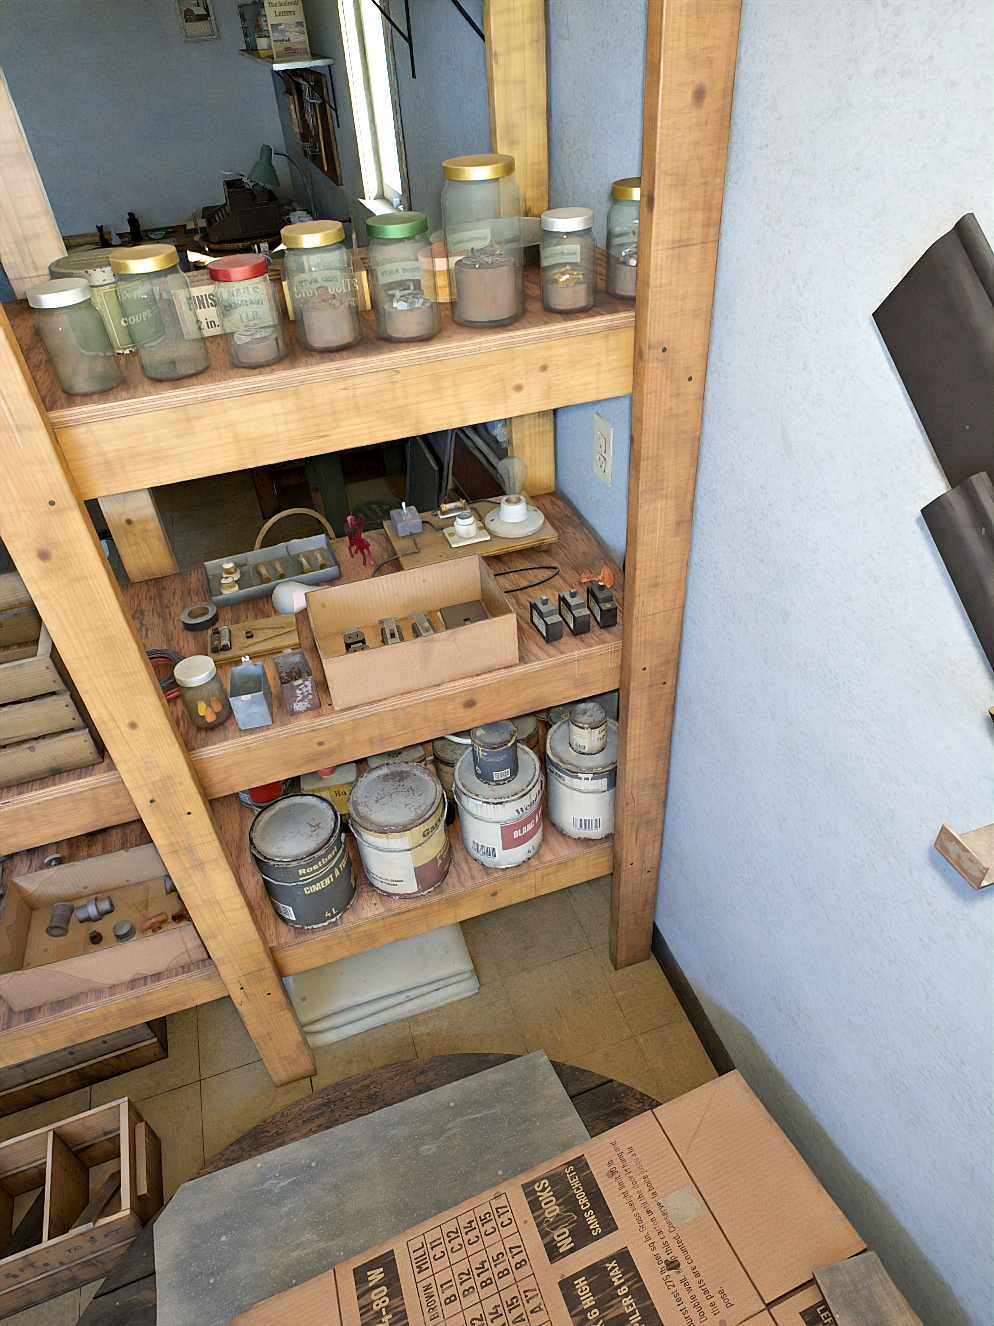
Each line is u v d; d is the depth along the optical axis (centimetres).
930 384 65.8
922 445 79.4
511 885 168.2
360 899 162.9
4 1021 147.9
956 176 68.7
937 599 82.4
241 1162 156.9
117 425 93.9
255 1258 140.3
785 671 112.4
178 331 110.4
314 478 355.1
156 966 152.1
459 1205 134.8
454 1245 129.3
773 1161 128.9
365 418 102.3
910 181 73.2
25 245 124.7
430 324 101.7
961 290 61.2
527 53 130.3
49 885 162.4
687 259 99.2
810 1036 131.7
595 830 168.8
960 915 90.7
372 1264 129.8
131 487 98.4
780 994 138.4
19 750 117.1
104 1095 179.7
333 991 188.9
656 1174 131.5
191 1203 150.0
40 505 92.7
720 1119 136.9
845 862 109.8
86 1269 149.7
